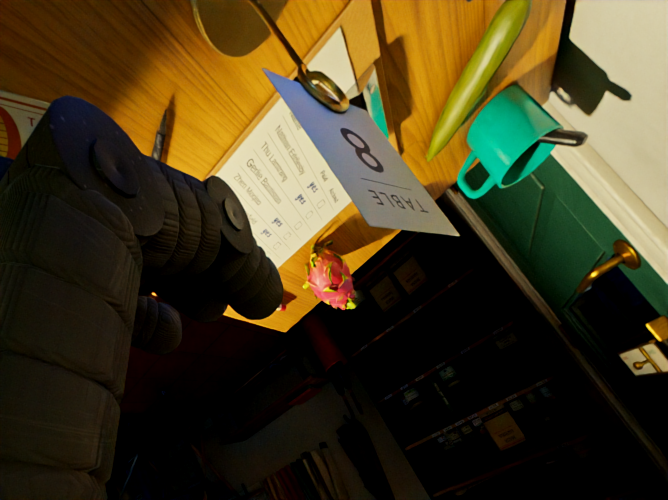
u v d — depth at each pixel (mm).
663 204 481
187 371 2433
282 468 2995
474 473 2059
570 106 525
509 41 361
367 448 2448
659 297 634
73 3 233
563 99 529
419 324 2140
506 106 461
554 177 701
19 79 253
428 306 1999
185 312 88
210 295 85
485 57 378
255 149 378
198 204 54
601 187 552
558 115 557
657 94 389
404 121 441
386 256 2105
